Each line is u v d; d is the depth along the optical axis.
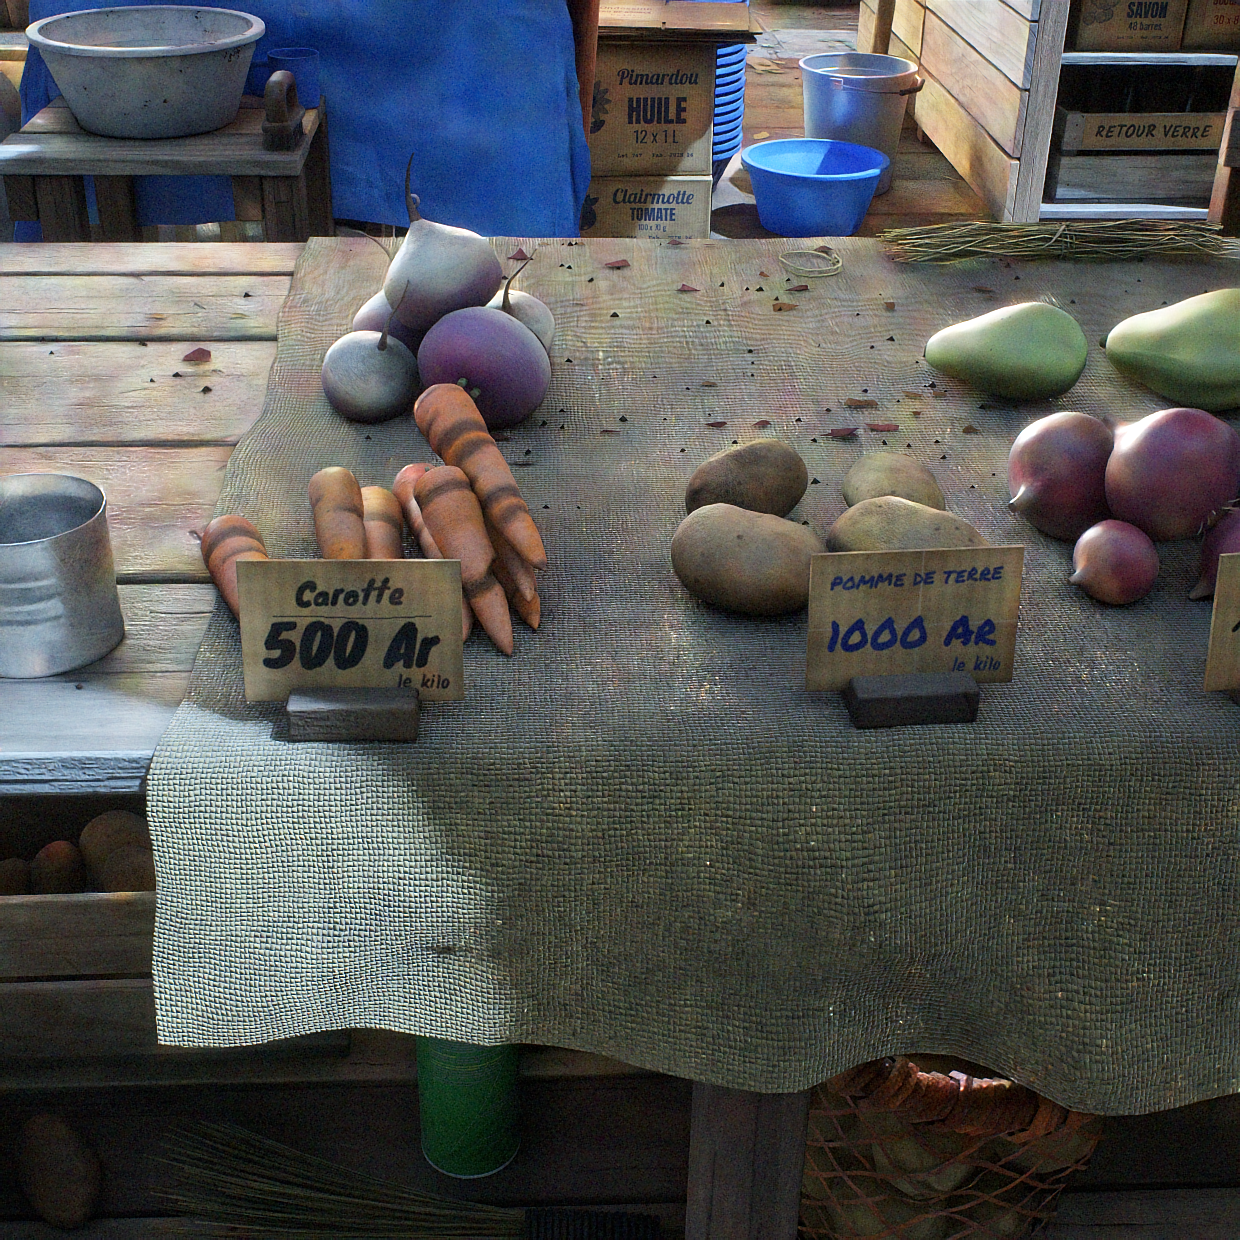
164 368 0.993
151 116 2.124
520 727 0.664
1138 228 1.188
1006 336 0.934
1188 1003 0.688
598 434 0.914
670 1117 1.151
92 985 1.147
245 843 0.643
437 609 0.646
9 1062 1.175
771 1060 0.678
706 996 0.678
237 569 0.638
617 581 0.768
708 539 0.726
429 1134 1.097
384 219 2.447
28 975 1.134
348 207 2.441
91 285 1.117
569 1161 1.116
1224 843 0.671
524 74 2.389
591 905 0.661
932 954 0.669
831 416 0.941
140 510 0.829
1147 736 0.667
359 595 0.643
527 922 0.658
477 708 0.676
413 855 0.652
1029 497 0.787
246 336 1.042
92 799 1.336
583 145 2.435
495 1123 1.085
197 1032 0.641
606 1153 1.122
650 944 0.671
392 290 0.904
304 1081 1.178
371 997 0.666
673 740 0.658
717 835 0.656
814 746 0.659
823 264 1.174
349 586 0.642
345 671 0.654
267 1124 1.140
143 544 0.798
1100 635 0.732
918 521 0.726
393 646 0.651
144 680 0.695
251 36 2.140
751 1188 0.801
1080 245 1.174
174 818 0.643
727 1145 0.786
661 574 0.774
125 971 1.138
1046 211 3.542
